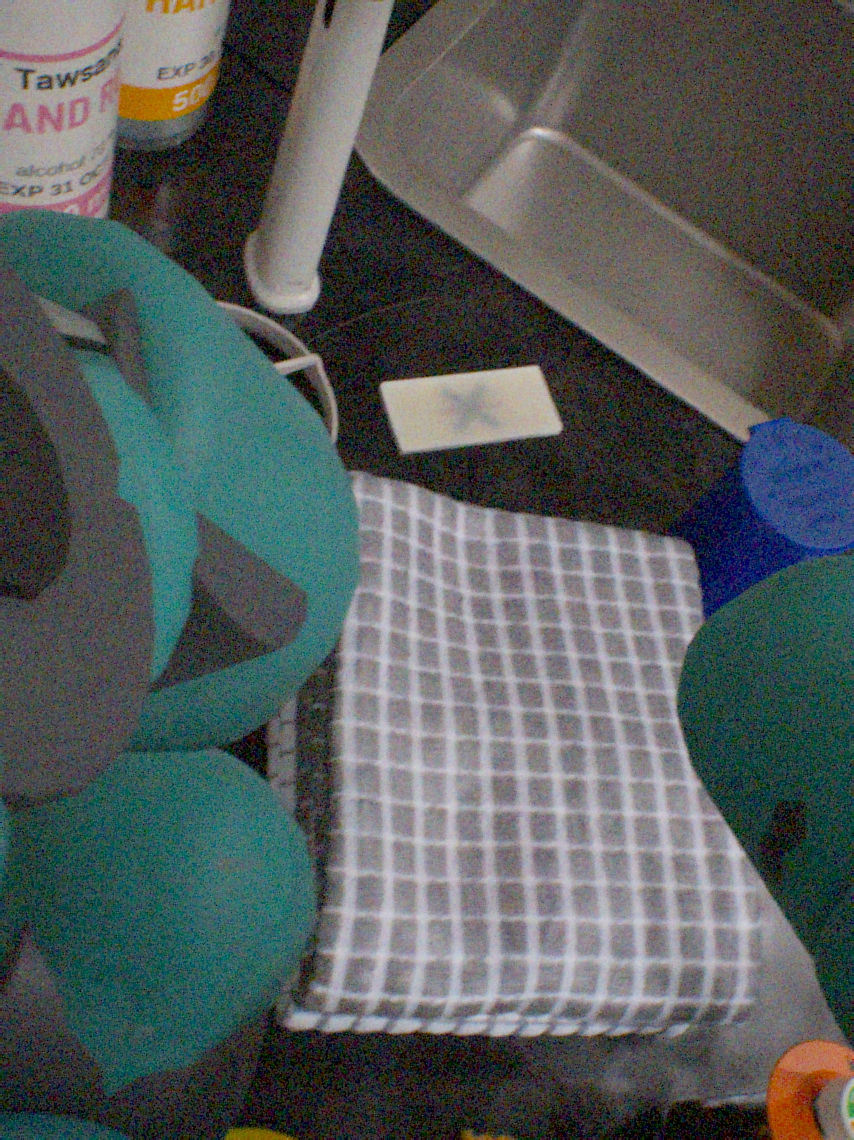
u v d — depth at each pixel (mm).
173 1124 94
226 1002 94
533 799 383
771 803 92
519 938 362
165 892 90
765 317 849
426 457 510
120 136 536
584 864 378
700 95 799
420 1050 407
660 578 443
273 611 66
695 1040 436
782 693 93
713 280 850
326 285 534
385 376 522
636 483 536
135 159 533
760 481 451
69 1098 91
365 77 423
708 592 492
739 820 97
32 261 65
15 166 443
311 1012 373
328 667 387
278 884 96
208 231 528
